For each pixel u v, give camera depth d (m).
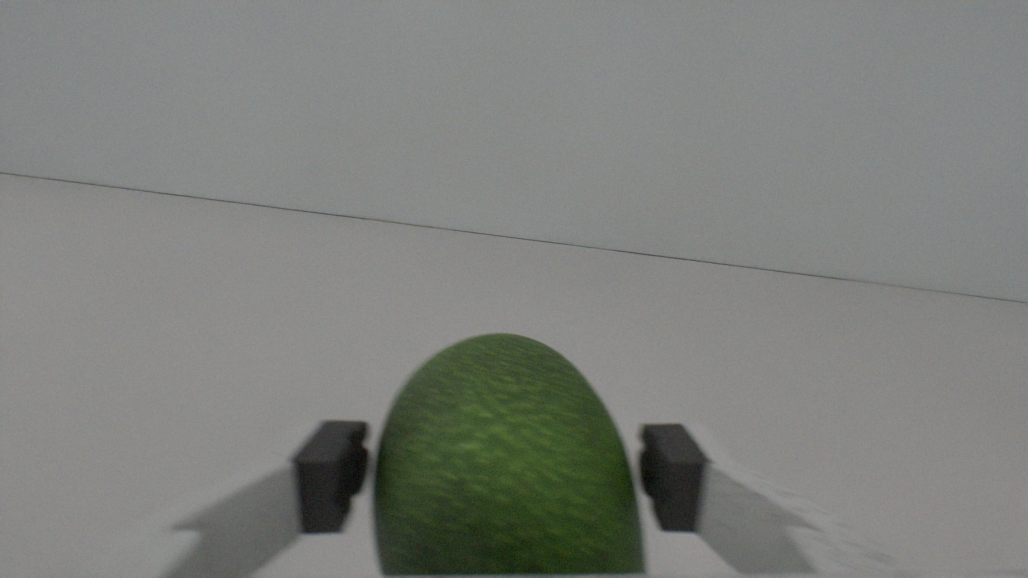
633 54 0.408
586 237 0.524
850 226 0.499
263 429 0.240
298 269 0.398
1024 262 0.515
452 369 0.090
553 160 0.471
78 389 0.248
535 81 0.426
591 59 0.413
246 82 0.440
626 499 0.081
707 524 0.079
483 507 0.070
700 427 0.091
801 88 0.418
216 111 0.459
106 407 0.240
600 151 0.463
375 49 0.417
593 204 0.499
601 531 0.073
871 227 0.499
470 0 0.390
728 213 0.497
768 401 0.314
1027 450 0.302
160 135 0.477
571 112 0.441
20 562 0.171
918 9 0.378
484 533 0.068
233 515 0.066
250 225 0.469
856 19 0.384
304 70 0.431
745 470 0.076
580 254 0.509
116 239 0.406
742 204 0.490
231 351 0.292
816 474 0.260
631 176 0.477
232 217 0.481
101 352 0.276
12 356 0.264
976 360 0.403
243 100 0.451
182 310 0.324
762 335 0.396
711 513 0.078
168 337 0.296
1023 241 0.499
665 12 0.388
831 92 0.419
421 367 0.100
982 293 0.543
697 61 0.409
